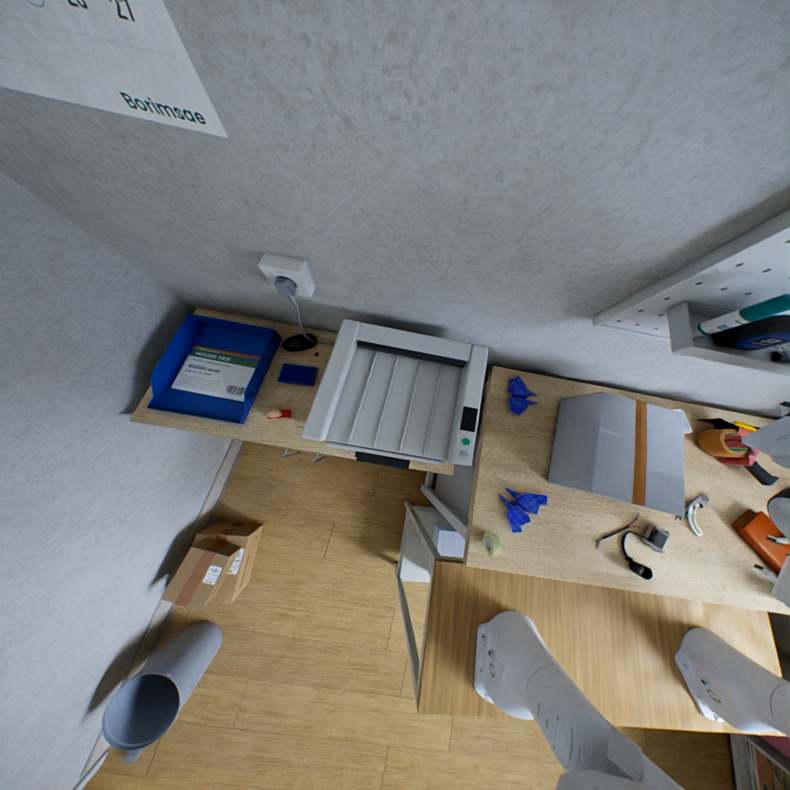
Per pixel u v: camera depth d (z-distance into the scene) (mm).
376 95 222
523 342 632
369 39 192
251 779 944
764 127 202
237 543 1037
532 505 637
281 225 389
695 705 611
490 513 634
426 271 435
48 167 356
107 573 739
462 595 629
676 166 235
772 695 514
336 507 1246
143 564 867
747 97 188
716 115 200
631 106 203
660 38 170
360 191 313
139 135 291
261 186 329
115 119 279
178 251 501
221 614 1078
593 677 607
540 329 558
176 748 948
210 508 1162
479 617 619
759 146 213
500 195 289
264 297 630
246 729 982
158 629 1028
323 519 1224
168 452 841
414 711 1049
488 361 798
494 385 741
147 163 324
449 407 574
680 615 667
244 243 444
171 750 945
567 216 299
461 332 636
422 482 1323
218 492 1193
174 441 854
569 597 653
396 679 1074
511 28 176
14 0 202
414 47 192
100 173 351
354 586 1156
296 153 281
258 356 718
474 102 216
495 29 177
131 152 313
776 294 333
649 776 342
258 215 377
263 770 954
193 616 1066
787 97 185
